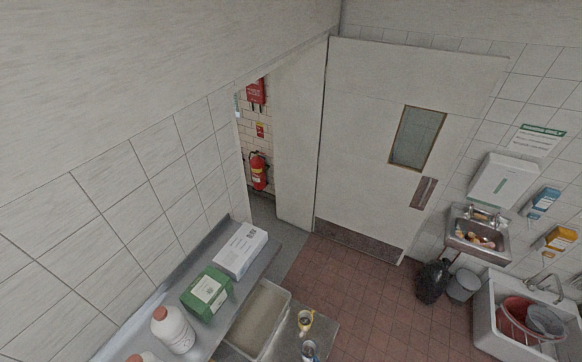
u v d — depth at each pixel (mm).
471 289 2212
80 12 516
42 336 657
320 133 2124
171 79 742
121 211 735
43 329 653
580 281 1926
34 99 497
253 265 1081
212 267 978
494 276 2249
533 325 2004
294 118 2131
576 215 1733
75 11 509
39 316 635
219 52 871
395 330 2215
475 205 2037
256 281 1031
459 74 1436
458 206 2097
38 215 563
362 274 2599
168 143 805
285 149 2392
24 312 604
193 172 947
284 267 2658
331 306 2366
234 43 921
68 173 586
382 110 1761
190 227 1031
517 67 1438
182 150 866
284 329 1417
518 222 1950
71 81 537
